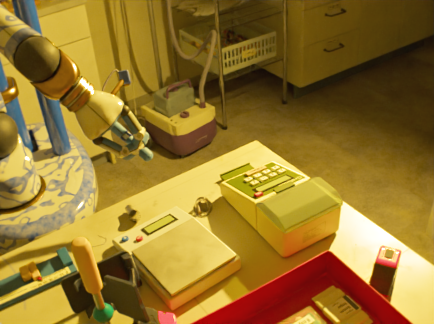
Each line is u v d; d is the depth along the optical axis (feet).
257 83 10.830
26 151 3.895
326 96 10.216
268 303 2.572
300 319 2.431
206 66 8.251
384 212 7.395
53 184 4.104
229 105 10.158
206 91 10.687
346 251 2.855
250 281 2.732
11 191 3.777
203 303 2.633
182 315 2.579
